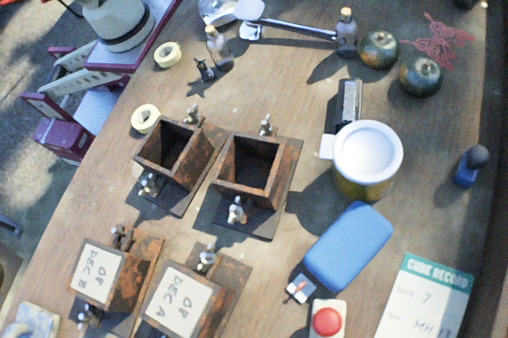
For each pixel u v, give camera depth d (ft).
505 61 1.663
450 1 1.954
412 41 1.898
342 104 1.705
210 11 2.231
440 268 1.376
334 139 1.474
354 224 1.425
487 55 1.731
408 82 1.666
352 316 1.407
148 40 2.855
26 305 1.770
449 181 1.525
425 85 1.616
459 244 1.400
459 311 1.279
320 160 1.744
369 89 1.839
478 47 1.767
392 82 1.820
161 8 3.005
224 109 2.031
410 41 1.898
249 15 2.028
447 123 1.641
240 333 1.498
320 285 1.498
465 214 1.443
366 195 1.497
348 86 1.719
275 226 1.639
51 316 1.715
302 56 2.049
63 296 1.798
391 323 1.343
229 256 1.636
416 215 1.507
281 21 2.050
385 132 1.417
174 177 1.645
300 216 1.653
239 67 2.138
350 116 1.646
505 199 1.275
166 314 1.362
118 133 2.175
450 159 1.565
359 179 1.365
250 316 1.519
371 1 2.106
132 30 2.771
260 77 2.062
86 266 1.549
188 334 1.307
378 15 2.042
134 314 1.630
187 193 1.833
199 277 1.393
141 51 2.813
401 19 1.985
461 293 1.307
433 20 1.924
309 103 1.899
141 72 2.357
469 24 1.847
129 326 1.610
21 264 5.389
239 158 1.766
